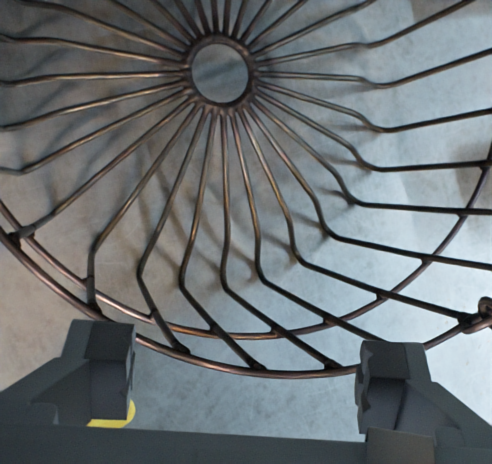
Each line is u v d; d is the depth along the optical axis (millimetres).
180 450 164
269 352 532
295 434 540
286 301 534
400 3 550
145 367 508
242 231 523
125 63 497
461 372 576
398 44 551
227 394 525
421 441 173
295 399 539
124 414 207
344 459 167
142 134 502
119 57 496
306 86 532
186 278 514
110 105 495
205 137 514
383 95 549
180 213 511
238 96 519
